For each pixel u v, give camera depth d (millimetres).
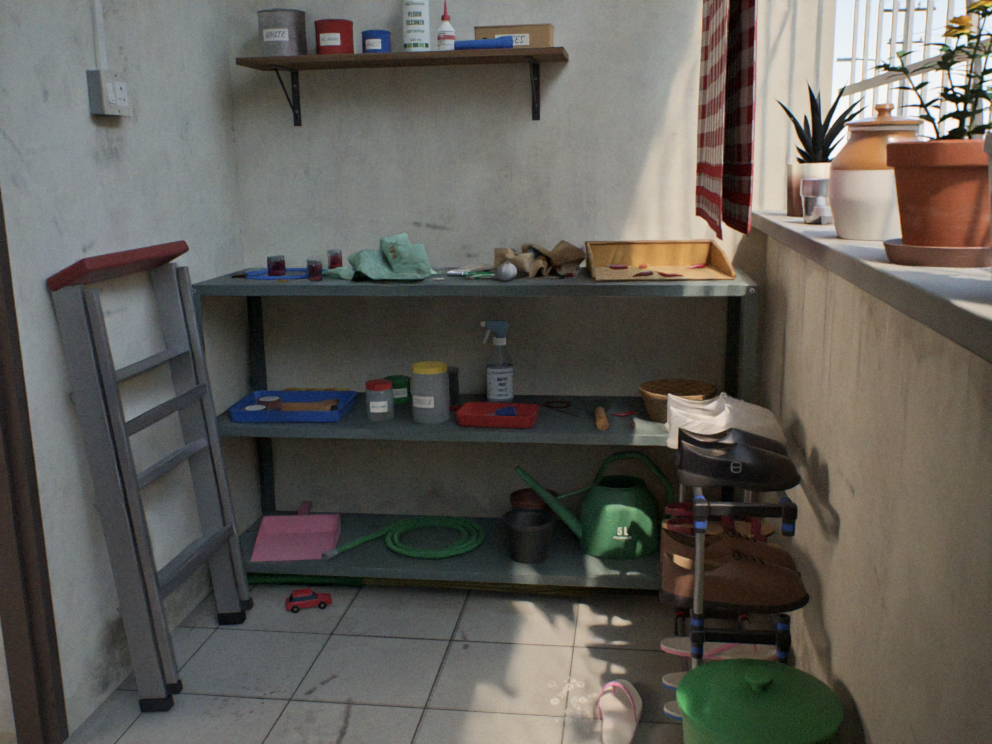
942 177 1211
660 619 2434
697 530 1685
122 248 2163
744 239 2633
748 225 1530
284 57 2501
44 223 1875
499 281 2394
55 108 1907
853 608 1569
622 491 2546
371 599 2575
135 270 2142
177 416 2435
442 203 2726
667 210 2645
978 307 911
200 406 2329
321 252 2805
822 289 1855
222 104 2680
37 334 1857
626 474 2821
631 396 2742
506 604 2532
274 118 2740
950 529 1100
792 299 2200
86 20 2011
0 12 1738
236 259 2787
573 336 2755
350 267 2802
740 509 1669
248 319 2824
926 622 1184
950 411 1104
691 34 2541
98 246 2066
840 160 1632
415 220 2747
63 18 1930
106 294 2099
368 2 2636
